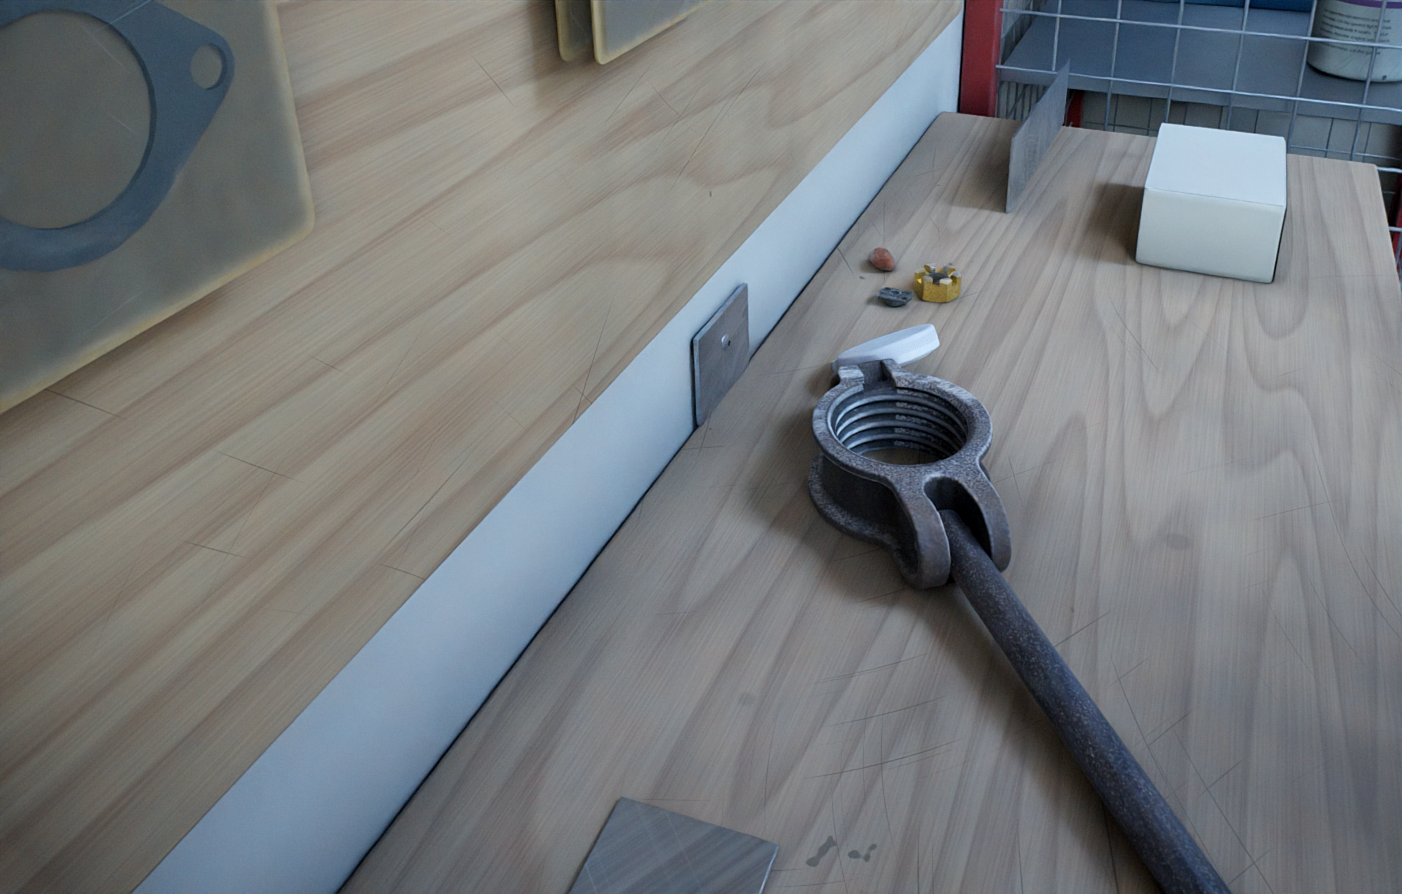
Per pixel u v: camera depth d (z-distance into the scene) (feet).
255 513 0.885
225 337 0.832
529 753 1.291
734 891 1.137
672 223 1.516
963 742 1.304
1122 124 5.880
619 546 1.597
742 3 1.628
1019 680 1.384
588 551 1.574
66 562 0.736
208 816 0.977
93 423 0.739
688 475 1.739
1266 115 5.614
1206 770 1.271
